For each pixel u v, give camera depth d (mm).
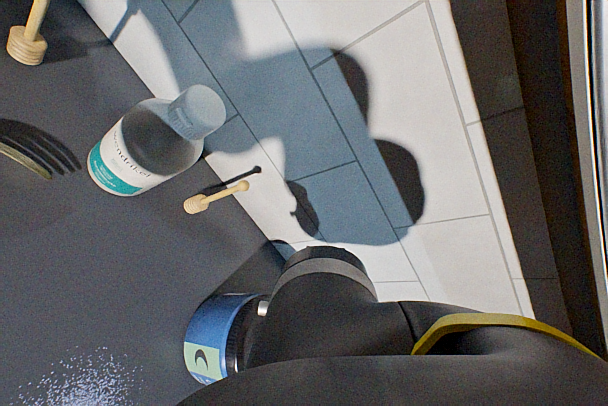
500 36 179
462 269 319
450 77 203
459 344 85
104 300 248
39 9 202
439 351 100
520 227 258
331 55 225
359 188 301
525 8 173
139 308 269
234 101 290
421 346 91
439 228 294
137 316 266
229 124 313
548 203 242
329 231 365
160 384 269
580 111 118
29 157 230
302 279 162
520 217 252
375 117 244
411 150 251
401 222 309
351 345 109
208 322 280
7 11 242
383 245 343
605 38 94
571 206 237
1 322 201
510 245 274
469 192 255
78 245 242
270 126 293
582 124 119
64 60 264
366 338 112
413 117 231
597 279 169
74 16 280
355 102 242
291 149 302
